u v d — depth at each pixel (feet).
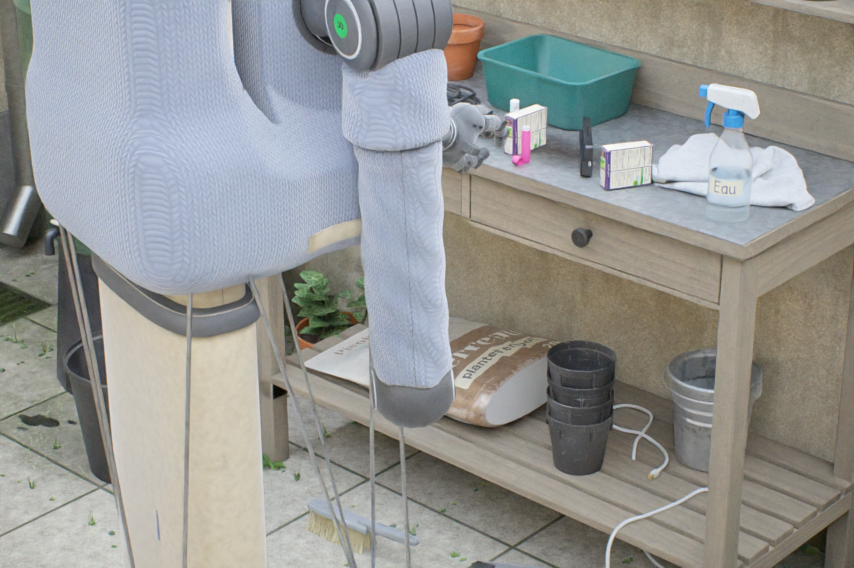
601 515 11.535
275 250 7.907
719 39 11.739
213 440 8.355
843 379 11.661
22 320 15.677
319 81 8.093
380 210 8.030
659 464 12.092
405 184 7.941
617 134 11.496
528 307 13.599
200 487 8.459
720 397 10.503
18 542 12.611
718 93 10.045
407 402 8.549
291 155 7.886
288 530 12.732
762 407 12.436
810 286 11.867
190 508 8.537
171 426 8.431
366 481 13.308
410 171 7.909
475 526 12.767
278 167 7.789
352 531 12.486
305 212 7.958
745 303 10.216
